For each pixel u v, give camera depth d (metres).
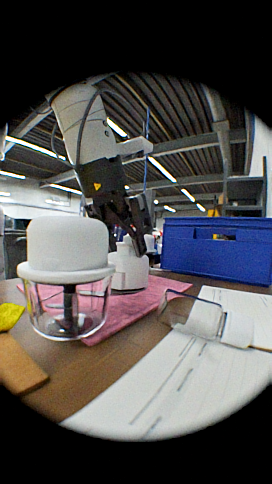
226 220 0.406
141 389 0.099
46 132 5.407
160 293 0.290
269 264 0.357
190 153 7.012
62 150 7.235
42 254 0.126
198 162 7.937
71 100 0.172
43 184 11.165
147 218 0.246
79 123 0.187
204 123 4.936
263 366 0.114
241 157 6.677
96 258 0.144
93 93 0.180
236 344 0.136
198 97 3.707
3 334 0.137
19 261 1.246
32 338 0.146
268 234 0.355
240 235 0.390
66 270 0.129
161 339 0.161
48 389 0.093
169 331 0.177
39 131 5.458
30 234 0.130
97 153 0.204
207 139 5.277
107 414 0.080
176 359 0.129
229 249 0.407
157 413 0.082
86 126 0.189
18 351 0.119
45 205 12.132
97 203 0.277
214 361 0.126
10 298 0.232
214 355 0.133
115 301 0.244
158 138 6.032
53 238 0.124
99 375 0.111
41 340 0.145
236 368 0.116
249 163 3.456
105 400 0.089
